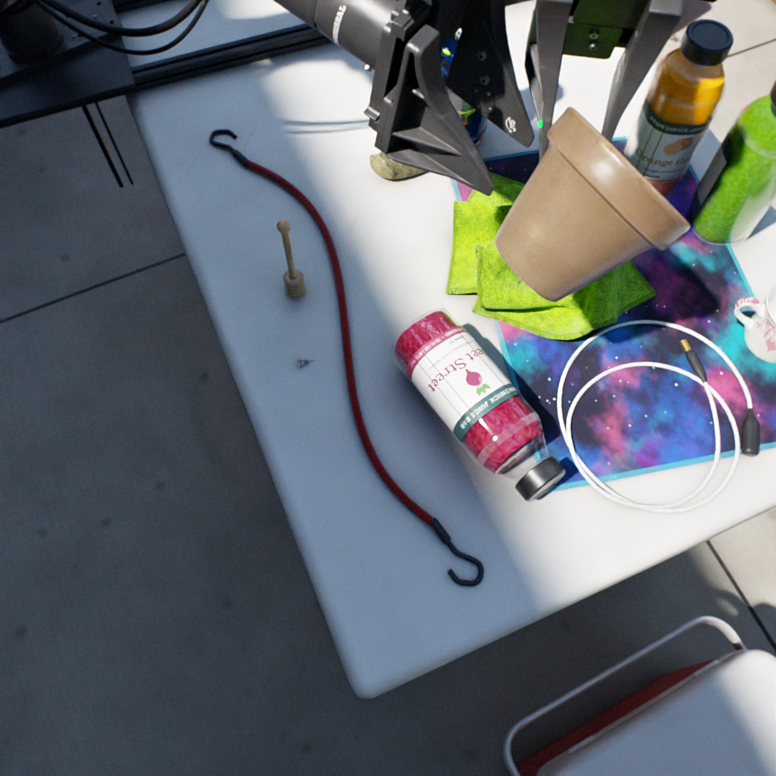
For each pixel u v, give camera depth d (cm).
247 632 131.1
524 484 61.1
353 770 121.8
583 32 49.3
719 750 92.6
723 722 94.0
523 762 117.9
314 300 73.9
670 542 63.7
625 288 73.4
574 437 67.2
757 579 135.2
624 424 67.8
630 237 47.0
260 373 70.4
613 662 129.1
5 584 134.5
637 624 131.9
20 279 162.7
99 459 144.9
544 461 61.0
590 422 67.9
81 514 140.2
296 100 85.4
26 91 82.5
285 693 126.8
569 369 70.2
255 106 85.0
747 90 187.9
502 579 62.2
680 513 64.7
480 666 128.8
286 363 70.9
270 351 71.4
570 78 87.0
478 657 129.4
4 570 135.5
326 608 61.5
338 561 62.8
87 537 138.3
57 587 134.3
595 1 45.1
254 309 73.4
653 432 67.5
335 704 126.1
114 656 129.3
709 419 68.0
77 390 151.2
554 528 64.0
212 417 148.7
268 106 85.0
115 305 159.9
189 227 77.7
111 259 165.0
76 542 137.9
